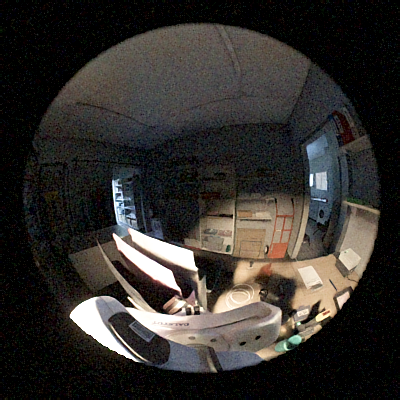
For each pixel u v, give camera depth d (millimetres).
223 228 2061
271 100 772
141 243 275
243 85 646
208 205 2144
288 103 675
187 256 196
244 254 1693
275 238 1620
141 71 315
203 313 84
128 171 3429
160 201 2736
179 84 675
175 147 2341
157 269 147
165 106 1075
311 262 356
